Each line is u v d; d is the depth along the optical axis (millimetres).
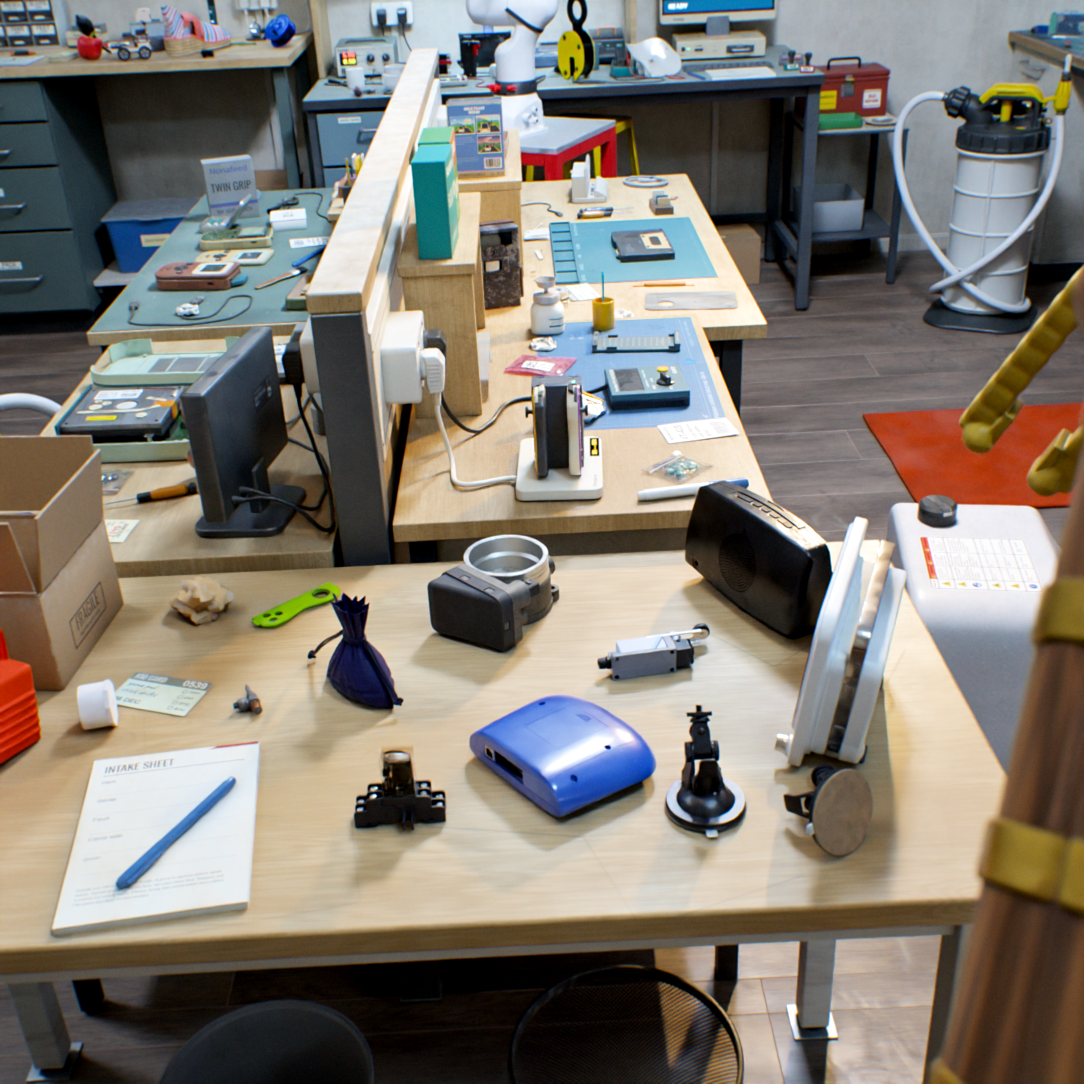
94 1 4566
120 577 1530
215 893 1031
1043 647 312
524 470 1584
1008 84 4029
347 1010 1874
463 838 1086
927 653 1298
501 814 1111
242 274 2461
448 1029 1837
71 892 1039
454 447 1692
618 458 1640
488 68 4496
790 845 1062
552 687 1273
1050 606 310
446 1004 1876
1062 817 290
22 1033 1866
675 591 1425
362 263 1463
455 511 1530
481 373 1924
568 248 2591
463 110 2330
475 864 1058
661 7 4465
